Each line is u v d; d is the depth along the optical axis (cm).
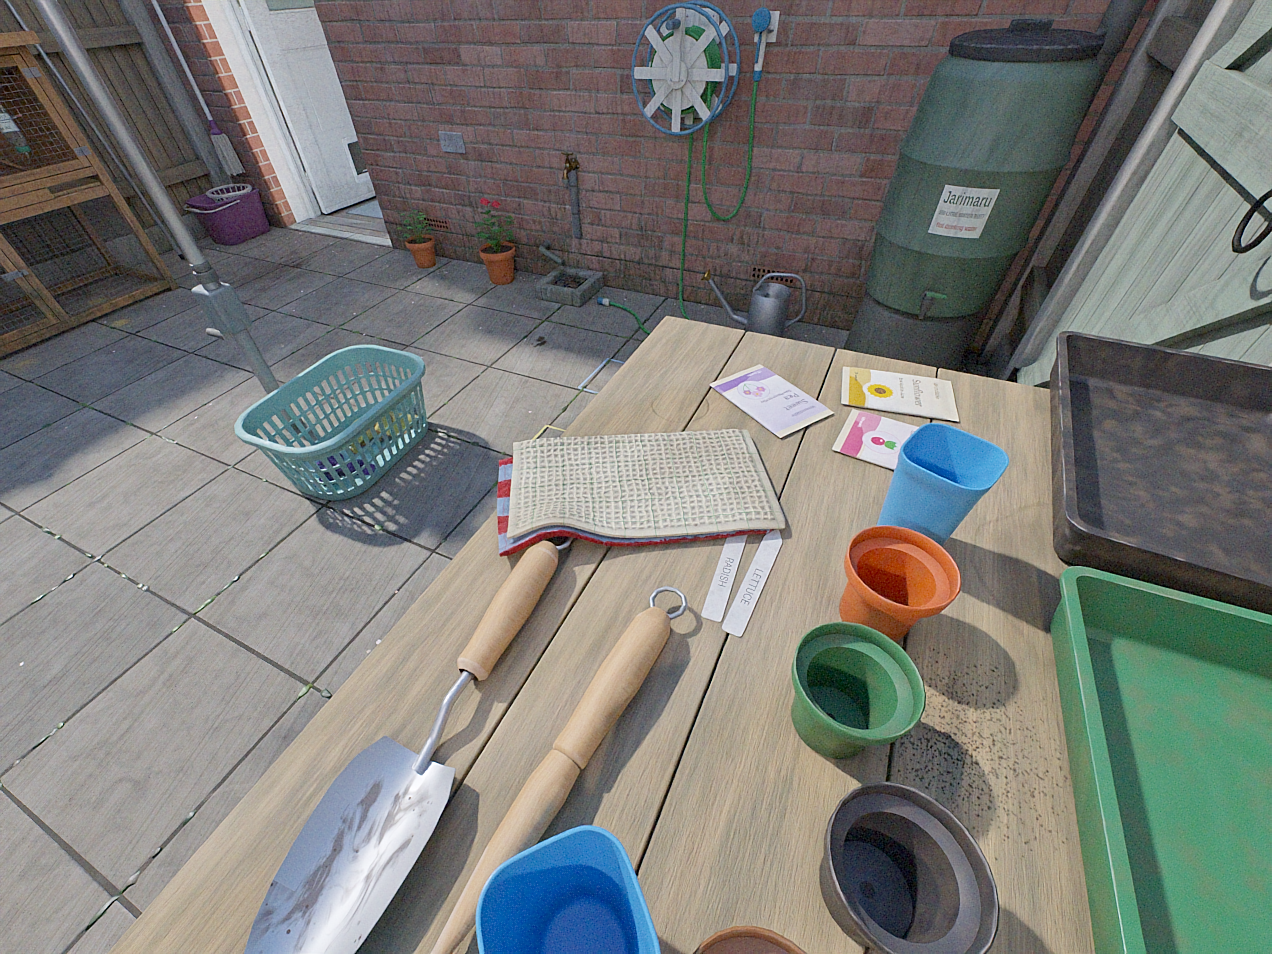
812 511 48.1
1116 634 37.8
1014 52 132.2
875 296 187.2
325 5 247.5
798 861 29.6
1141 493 48.0
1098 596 36.9
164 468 186.0
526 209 270.6
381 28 242.9
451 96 249.3
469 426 197.6
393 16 237.0
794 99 193.2
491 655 36.7
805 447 54.5
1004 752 33.2
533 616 41.3
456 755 34.2
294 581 149.3
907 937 26.2
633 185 238.7
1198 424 54.5
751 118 197.2
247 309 274.4
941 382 61.1
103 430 203.4
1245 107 88.8
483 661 36.2
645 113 198.6
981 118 140.5
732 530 45.5
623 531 45.4
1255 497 47.2
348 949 26.4
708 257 245.3
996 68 135.4
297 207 366.7
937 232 159.9
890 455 52.3
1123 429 54.3
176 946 27.8
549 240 276.3
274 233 355.6
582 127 232.2
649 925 20.0
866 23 171.8
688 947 27.1
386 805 31.8
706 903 28.4
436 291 282.5
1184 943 26.4
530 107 236.5
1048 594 41.2
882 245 177.3
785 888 28.7
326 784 33.2
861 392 59.9
